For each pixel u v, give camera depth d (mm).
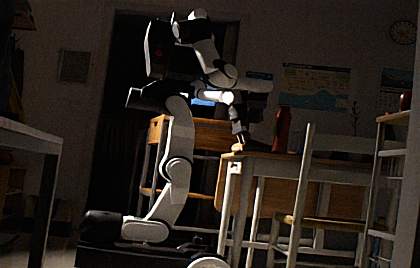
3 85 5048
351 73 5562
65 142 5700
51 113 5737
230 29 5772
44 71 5783
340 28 5613
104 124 7619
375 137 5487
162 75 3301
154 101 3279
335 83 5564
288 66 5614
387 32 5575
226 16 5695
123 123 7616
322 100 5558
